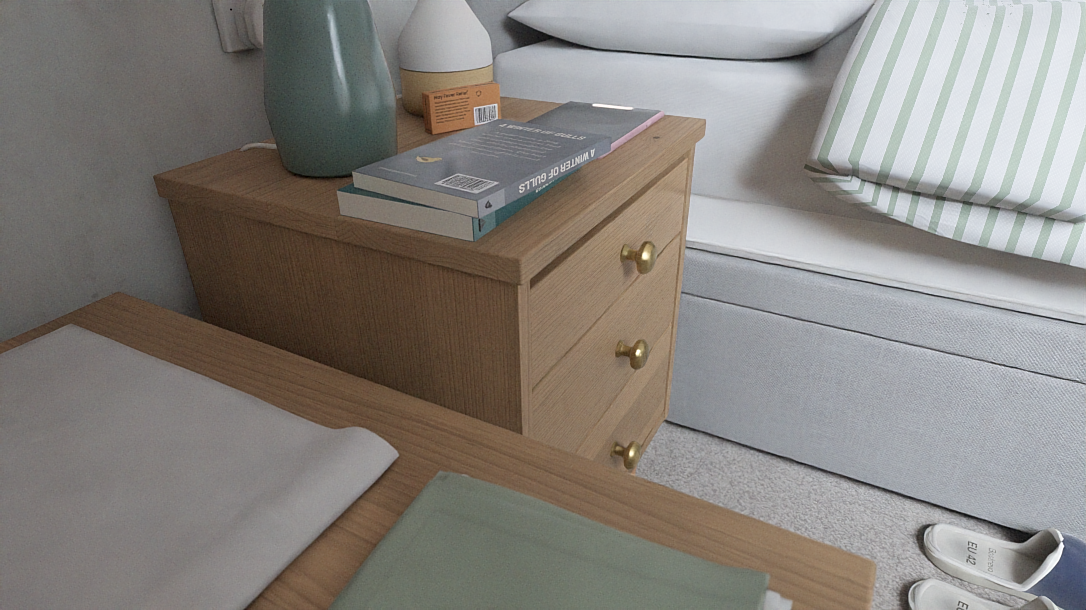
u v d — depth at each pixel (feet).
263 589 1.166
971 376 2.822
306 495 1.295
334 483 1.331
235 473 1.414
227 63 2.461
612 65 3.031
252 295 2.210
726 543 1.256
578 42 3.326
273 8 1.903
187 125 2.381
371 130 2.058
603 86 3.058
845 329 3.030
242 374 1.755
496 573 1.141
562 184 2.014
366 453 1.401
